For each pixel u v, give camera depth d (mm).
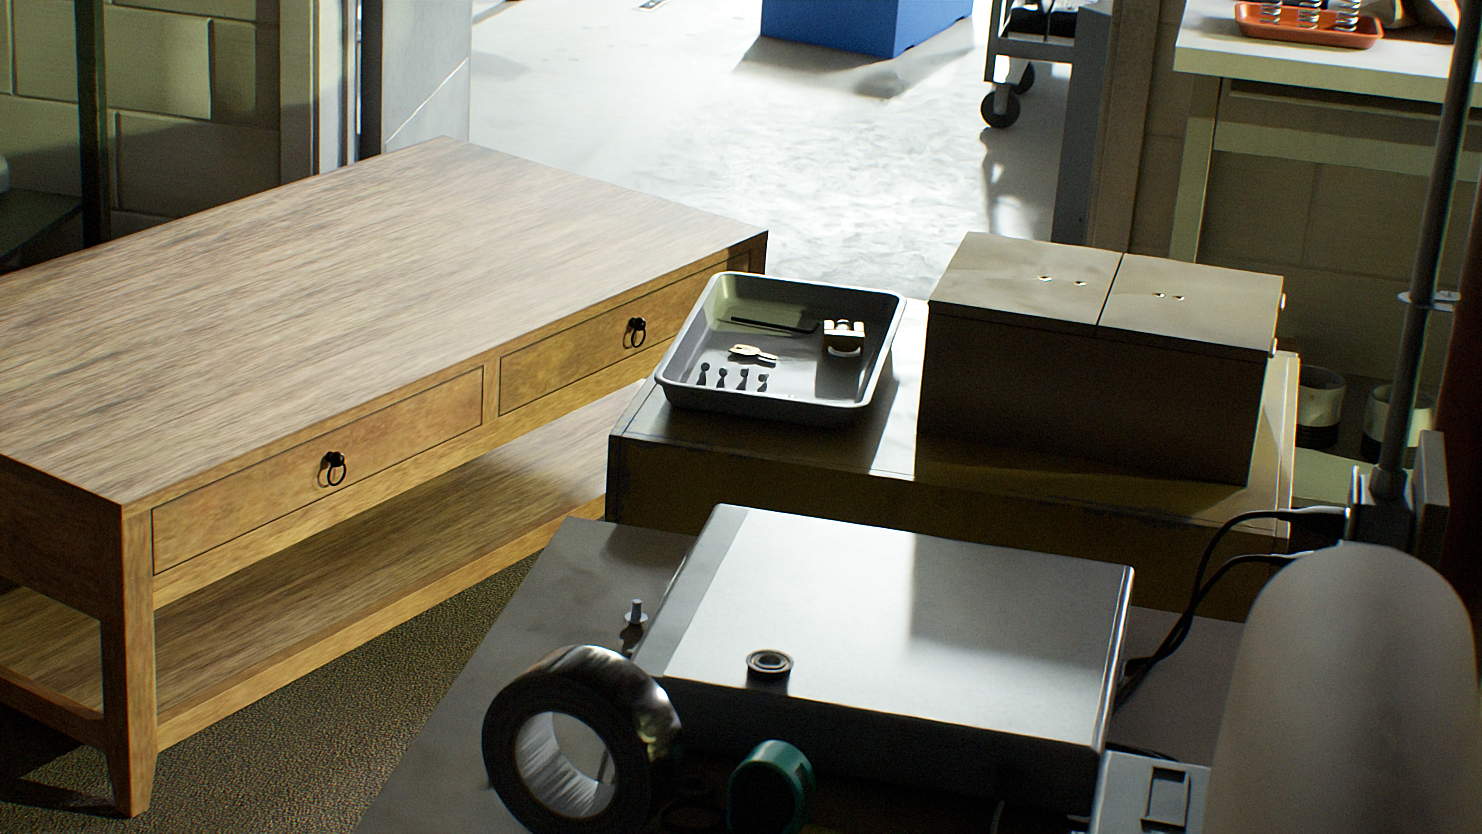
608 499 2300
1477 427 1979
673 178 5800
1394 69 3596
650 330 3954
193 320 3648
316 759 3431
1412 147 3649
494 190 4255
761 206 5658
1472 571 2024
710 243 4081
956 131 6272
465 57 5597
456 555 3750
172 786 3348
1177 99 4382
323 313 3703
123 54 4811
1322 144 3677
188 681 3368
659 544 2126
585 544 2117
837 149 6077
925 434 2319
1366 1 3959
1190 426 2250
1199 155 3725
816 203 5700
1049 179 5964
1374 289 4427
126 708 3204
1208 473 2262
